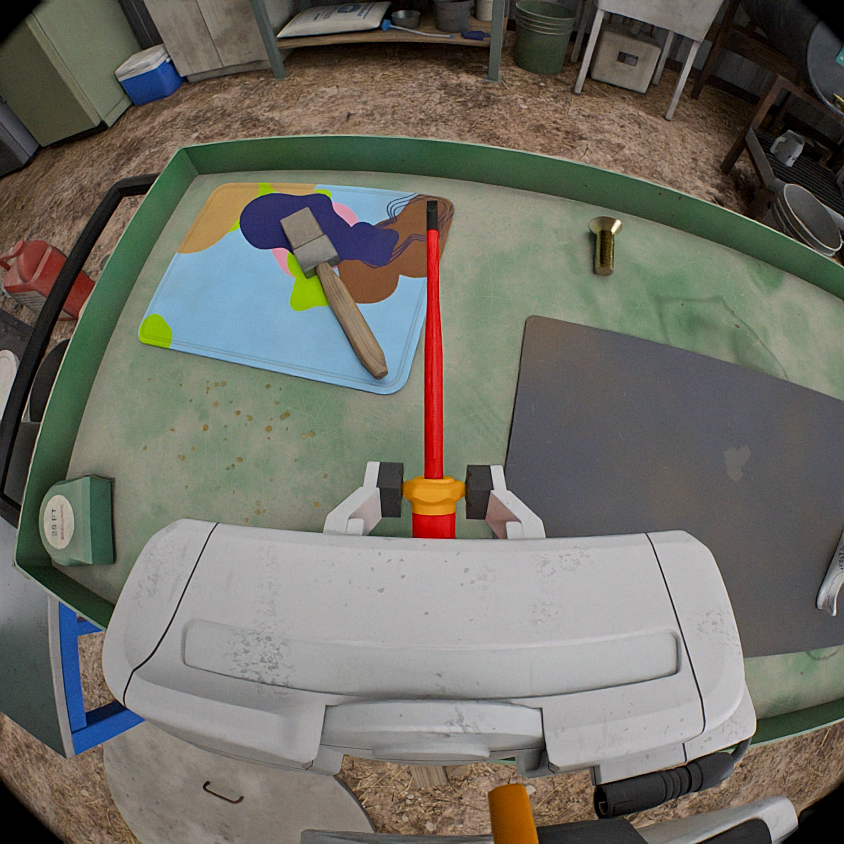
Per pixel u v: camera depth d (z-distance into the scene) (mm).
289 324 318
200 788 811
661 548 121
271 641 99
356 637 100
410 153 337
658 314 311
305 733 75
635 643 97
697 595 105
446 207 345
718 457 270
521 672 93
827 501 250
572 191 338
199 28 1438
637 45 1336
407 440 291
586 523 264
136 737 856
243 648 96
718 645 89
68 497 250
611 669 91
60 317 1313
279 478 287
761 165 1105
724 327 305
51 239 1537
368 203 350
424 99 1590
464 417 293
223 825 767
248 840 752
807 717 181
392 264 329
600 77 1605
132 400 311
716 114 1592
